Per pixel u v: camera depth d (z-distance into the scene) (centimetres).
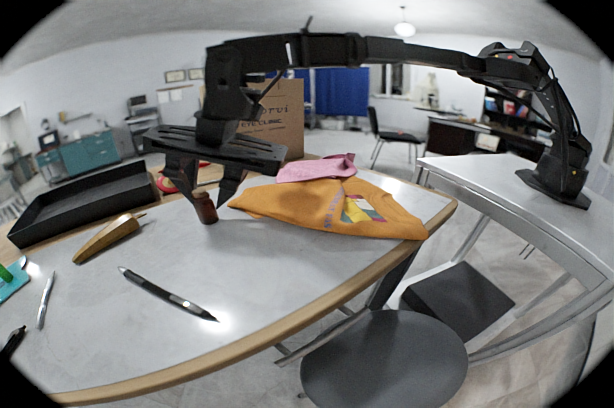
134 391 7.3
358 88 377.0
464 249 82.6
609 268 9.9
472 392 36.4
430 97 317.7
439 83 357.3
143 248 23.5
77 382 5.5
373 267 21.2
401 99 441.9
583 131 178.6
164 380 9.2
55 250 21.0
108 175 43.4
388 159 271.5
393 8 190.8
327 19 274.7
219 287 18.9
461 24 191.6
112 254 21.9
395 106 468.0
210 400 42.2
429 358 28.4
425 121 435.3
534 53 10.0
